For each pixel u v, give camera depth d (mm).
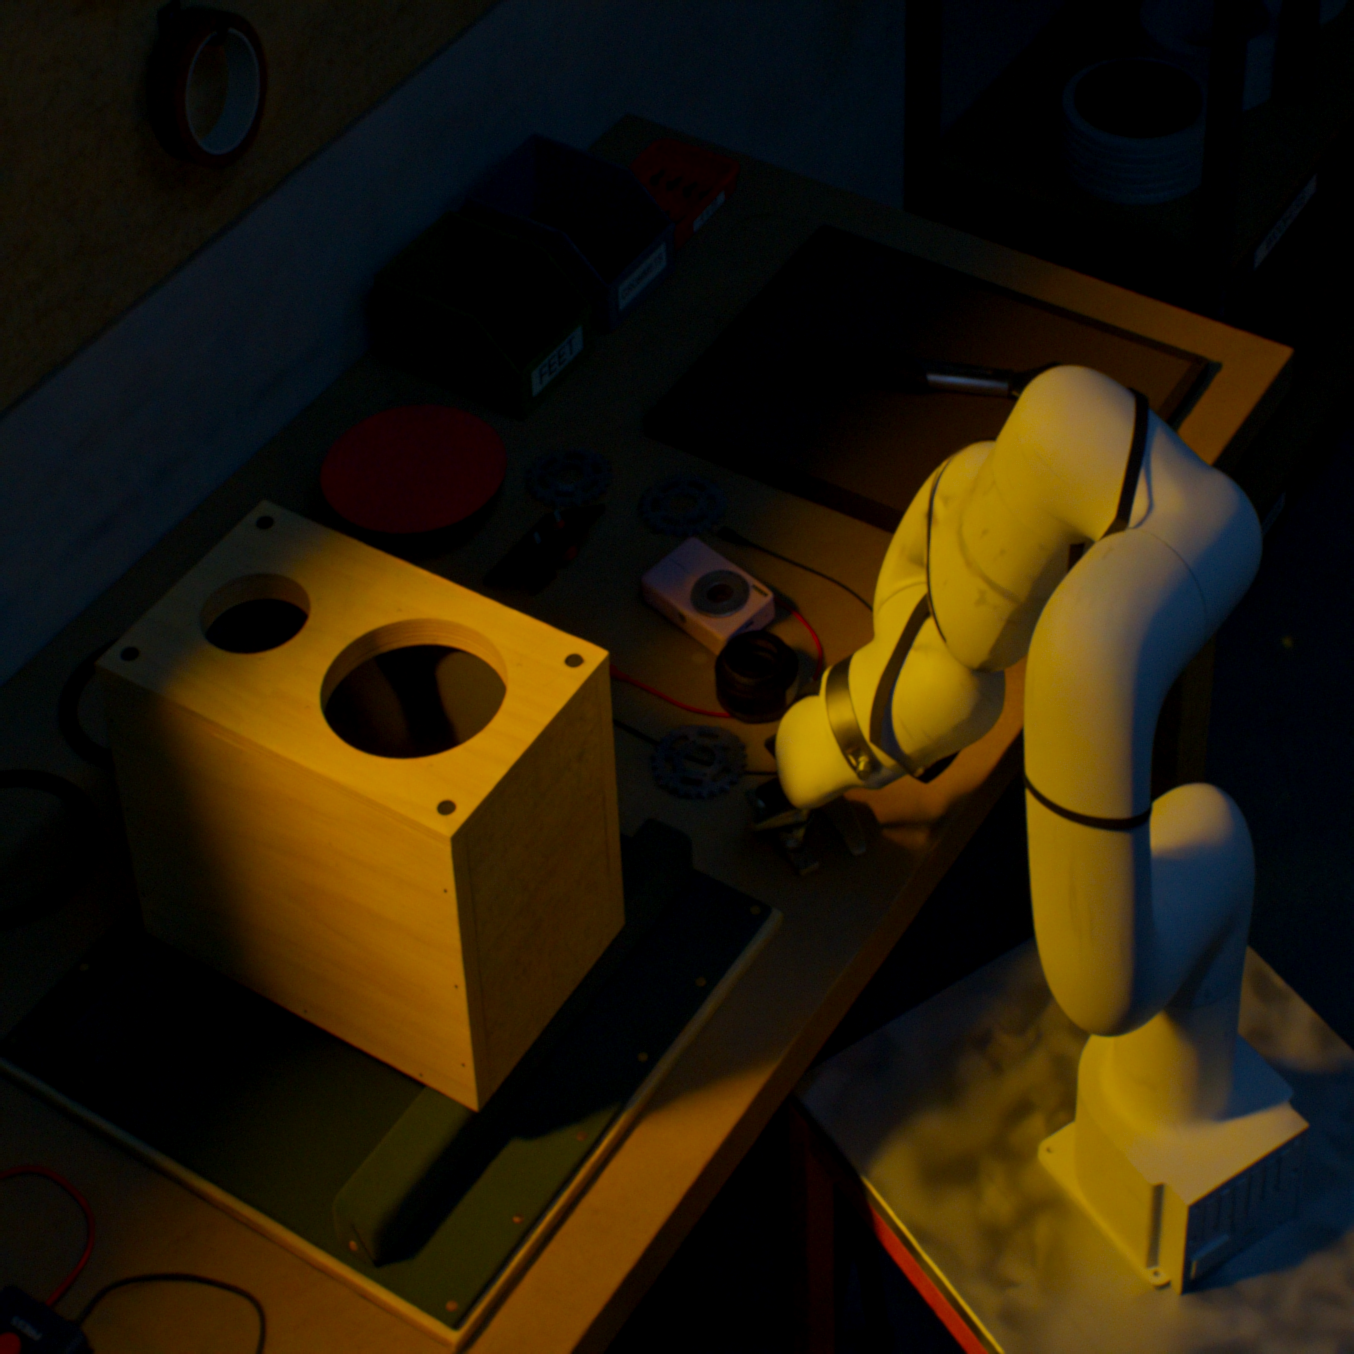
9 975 1973
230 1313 1766
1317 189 3331
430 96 2460
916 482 2300
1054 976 1712
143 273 2169
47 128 2036
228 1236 1808
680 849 1964
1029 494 1677
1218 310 3148
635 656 2183
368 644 1811
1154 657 1588
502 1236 1779
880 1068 2015
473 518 2247
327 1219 1793
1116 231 3209
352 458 2294
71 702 2165
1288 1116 1870
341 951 1797
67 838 2066
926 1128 1975
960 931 3206
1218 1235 1863
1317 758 3380
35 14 1994
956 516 1757
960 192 3452
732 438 2349
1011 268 2529
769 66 2959
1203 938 1735
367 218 2430
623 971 1932
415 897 1723
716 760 2090
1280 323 3515
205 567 1857
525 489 2332
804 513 2297
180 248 2199
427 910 1723
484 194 2518
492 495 2254
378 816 1704
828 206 2609
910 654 1836
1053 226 3731
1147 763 1609
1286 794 3340
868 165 3219
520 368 2416
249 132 2153
